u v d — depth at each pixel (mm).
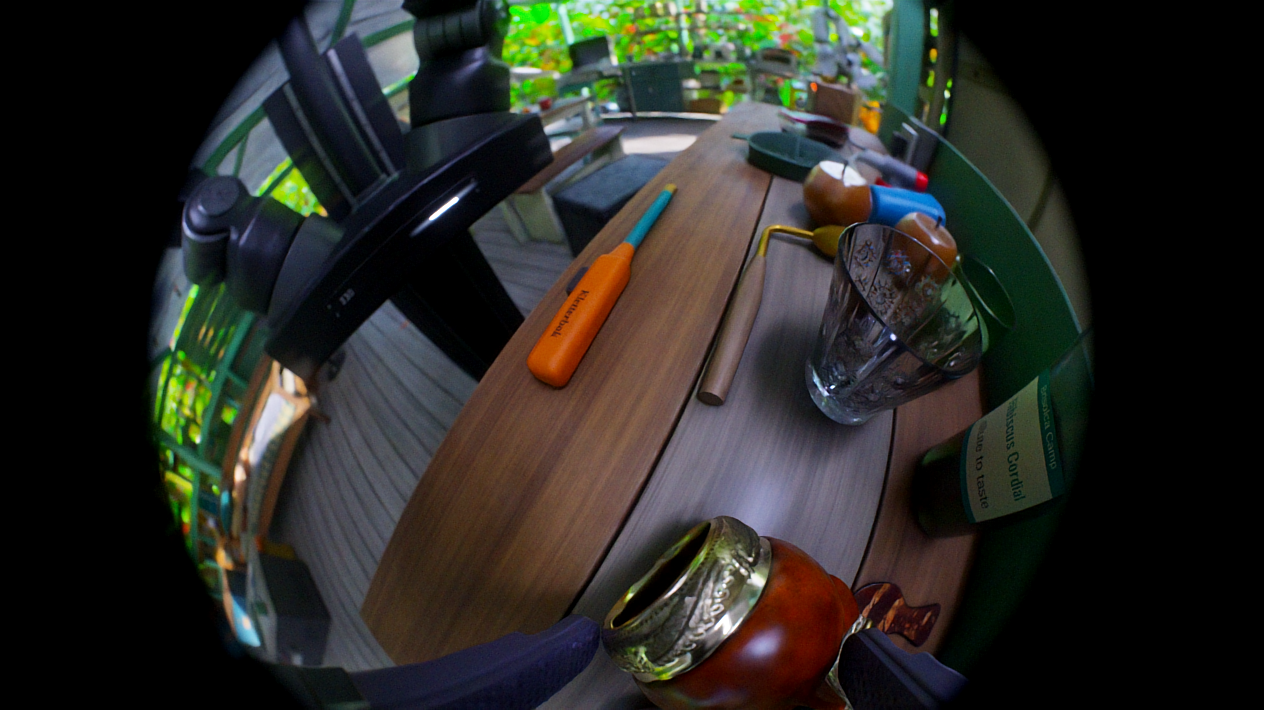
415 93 177
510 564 143
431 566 144
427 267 492
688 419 174
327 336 208
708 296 220
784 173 300
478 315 655
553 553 145
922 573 80
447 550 150
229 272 92
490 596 132
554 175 1406
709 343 200
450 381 1339
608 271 215
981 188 103
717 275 230
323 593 716
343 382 1566
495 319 700
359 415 1360
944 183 184
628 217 295
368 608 120
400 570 141
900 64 227
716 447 162
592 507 157
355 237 182
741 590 63
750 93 2141
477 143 230
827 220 218
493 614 125
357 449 1229
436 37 134
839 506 126
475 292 614
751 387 177
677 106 2699
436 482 178
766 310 204
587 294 206
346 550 894
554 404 196
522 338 231
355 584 786
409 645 105
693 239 259
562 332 192
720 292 220
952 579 64
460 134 223
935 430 125
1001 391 94
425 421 1243
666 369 194
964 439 79
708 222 270
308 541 911
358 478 1127
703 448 164
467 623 121
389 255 218
